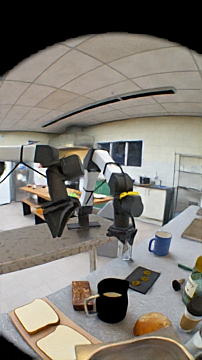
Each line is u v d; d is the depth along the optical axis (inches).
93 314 13.17
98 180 186.43
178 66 53.44
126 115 163.08
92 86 91.05
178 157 149.02
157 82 78.62
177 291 18.32
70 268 77.53
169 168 157.37
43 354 7.24
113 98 111.59
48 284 62.04
